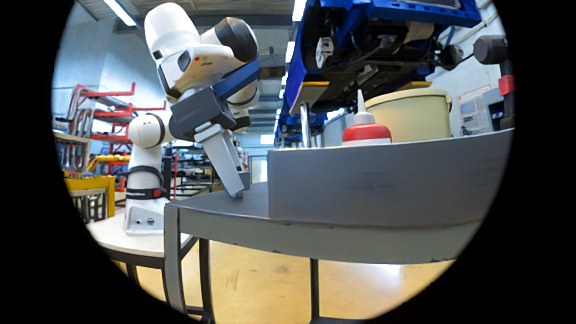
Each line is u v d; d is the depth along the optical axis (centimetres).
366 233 14.4
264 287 119.5
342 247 14.8
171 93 28.3
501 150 11.3
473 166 12.0
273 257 162.8
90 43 758.3
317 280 65.3
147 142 61.7
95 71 729.0
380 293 102.0
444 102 32.0
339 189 15.3
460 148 12.6
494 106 369.1
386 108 34.3
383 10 132.3
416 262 12.5
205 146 26.5
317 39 230.5
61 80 707.8
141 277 114.7
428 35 180.2
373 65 219.1
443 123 30.8
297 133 929.0
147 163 65.4
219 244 189.5
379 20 169.5
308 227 16.2
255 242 17.6
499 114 338.6
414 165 13.6
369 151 15.0
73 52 743.1
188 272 133.9
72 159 188.4
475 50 34.1
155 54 27.4
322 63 178.7
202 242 77.1
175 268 20.2
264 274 135.9
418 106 31.3
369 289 108.4
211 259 157.5
